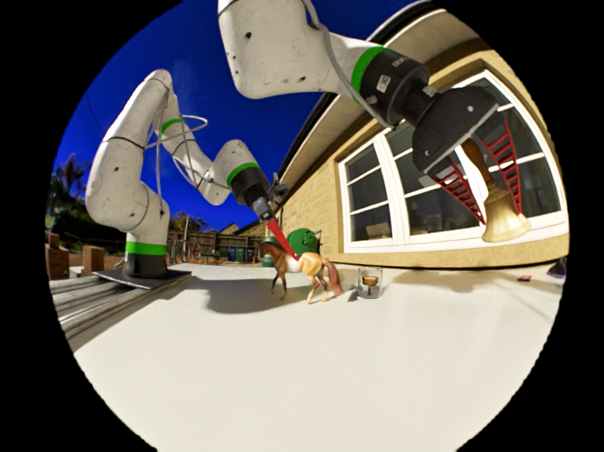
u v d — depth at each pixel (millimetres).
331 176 1540
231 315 181
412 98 63
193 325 118
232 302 237
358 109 931
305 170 2277
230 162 248
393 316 172
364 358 93
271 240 2730
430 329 102
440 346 65
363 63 57
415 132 97
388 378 57
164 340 63
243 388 52
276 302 275
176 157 243
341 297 311
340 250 1370
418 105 64
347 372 77
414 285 313
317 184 1887
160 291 171
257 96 95
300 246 1571
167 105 136
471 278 204
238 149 256
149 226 176
